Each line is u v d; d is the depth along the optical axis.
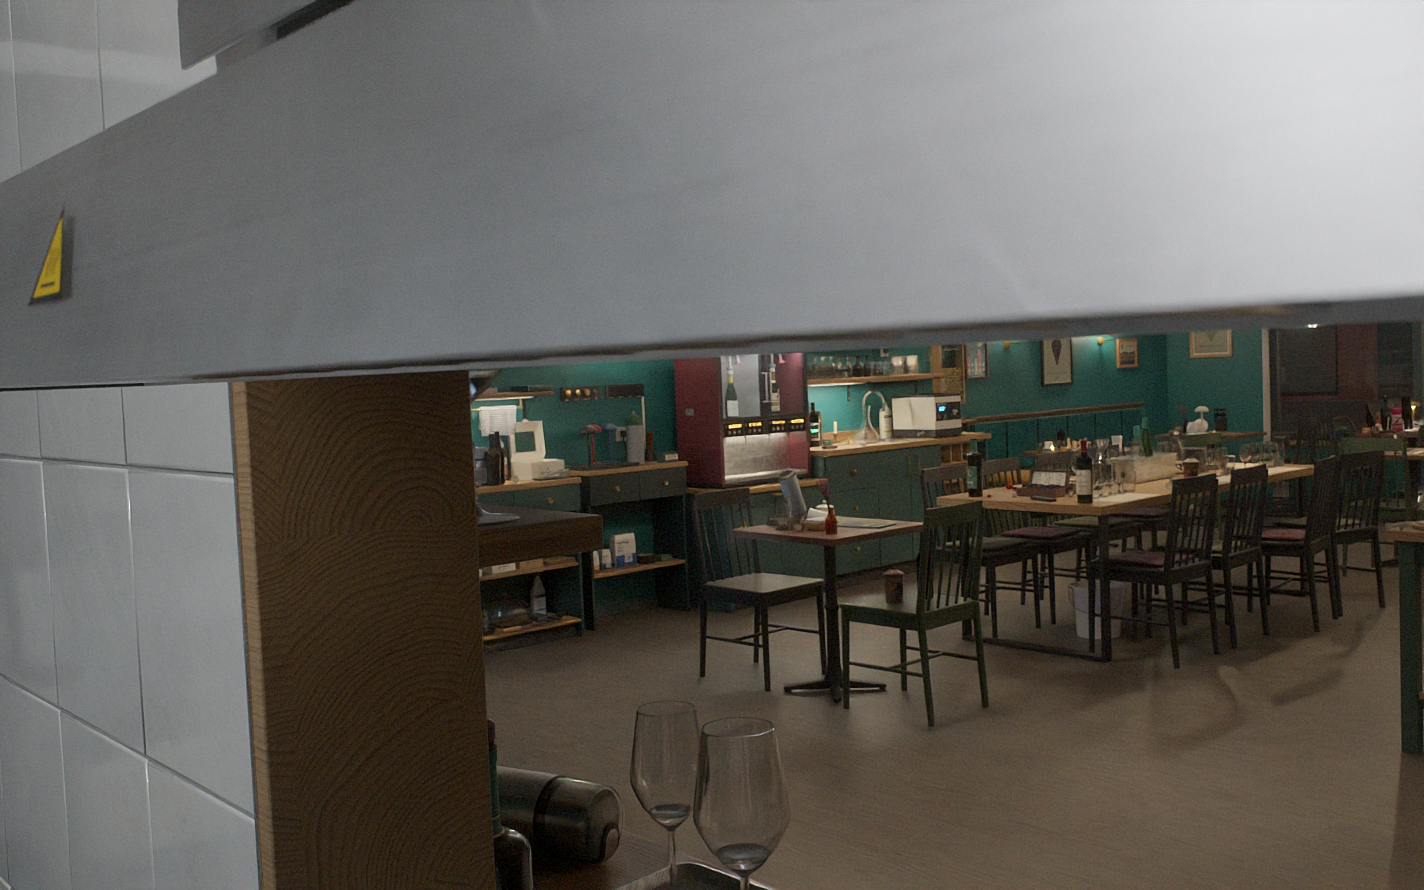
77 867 1.039
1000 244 0.108
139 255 0.273
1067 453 7.943
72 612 1.002
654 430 8.074
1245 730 4.965
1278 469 7.425
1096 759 4.686
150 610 0.869
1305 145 0.090
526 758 4.990
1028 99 0.108
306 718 0.739
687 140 0.141
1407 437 10.057
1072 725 5.128
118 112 0.850
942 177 0.113
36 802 1.119
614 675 6.300
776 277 0.127
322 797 0.746
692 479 8.024
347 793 0.756
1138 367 11.893
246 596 0.729
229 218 0.238
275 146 0.228
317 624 0.743
